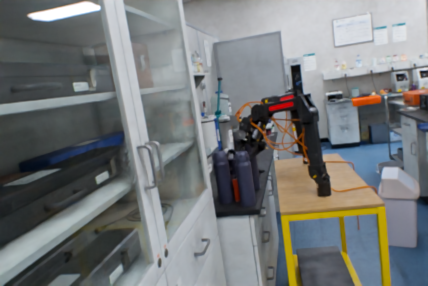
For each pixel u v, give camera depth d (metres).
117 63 0.850
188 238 1.214
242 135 3.062
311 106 1.538
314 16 6.231
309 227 3.154
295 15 6.295
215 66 4.351
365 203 1.403
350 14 6.102
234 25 6.555
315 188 1.667
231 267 1.689
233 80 4.384
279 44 4.181
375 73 6.208
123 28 0.901
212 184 2.101
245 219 1.624
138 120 0.929
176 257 1.087
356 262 2.491
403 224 2.556
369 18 6.037
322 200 1.503
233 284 1.705
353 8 6.073
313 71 6.422
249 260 1.662
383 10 5.982
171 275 1.034
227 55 4.337
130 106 0.893
